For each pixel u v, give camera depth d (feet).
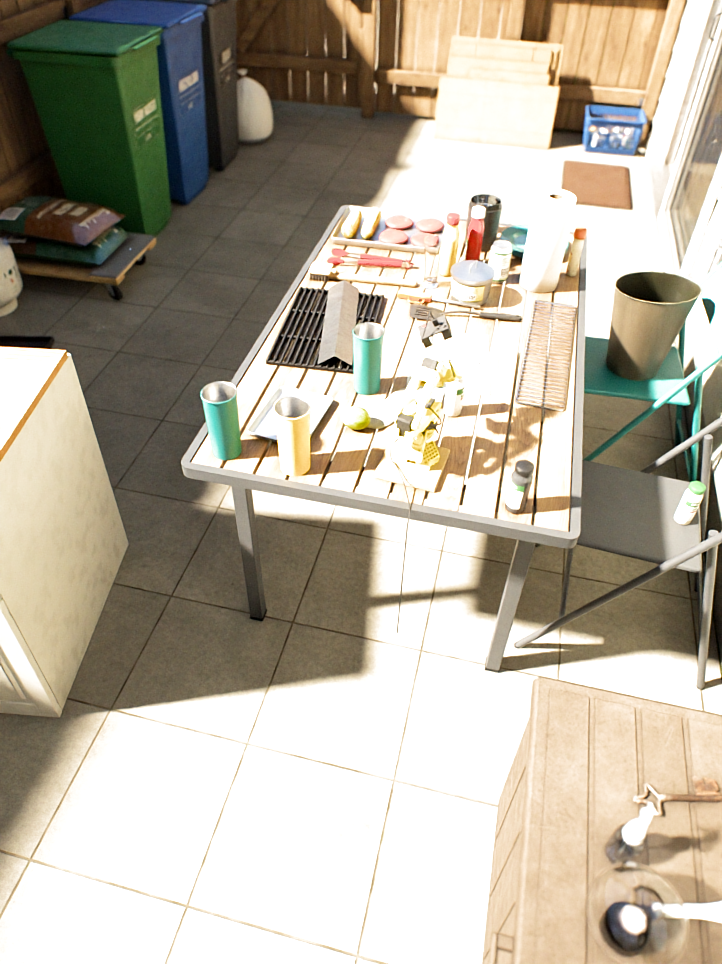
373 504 5.137
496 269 7.318
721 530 7.569
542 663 6.895
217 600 7.382
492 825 5.802
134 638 7.037
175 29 12.178
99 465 6.963
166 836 5.707
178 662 6.850
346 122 18.175
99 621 7.175
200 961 5.097
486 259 7.841
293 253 12.958
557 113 17.517
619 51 16.351
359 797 5.951
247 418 5.804
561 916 3.656
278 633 7.102
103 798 5.915
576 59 16.660
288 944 5.181
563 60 16.737
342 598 7.421
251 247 13.107
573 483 5.296
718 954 3.542
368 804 5.910
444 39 17.035
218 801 5.911
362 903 5.380
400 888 5.458
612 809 4.048
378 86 18.084
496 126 16.971
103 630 7.099
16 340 10.757
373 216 8.224
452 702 6.587
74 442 6.376
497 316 6.894
